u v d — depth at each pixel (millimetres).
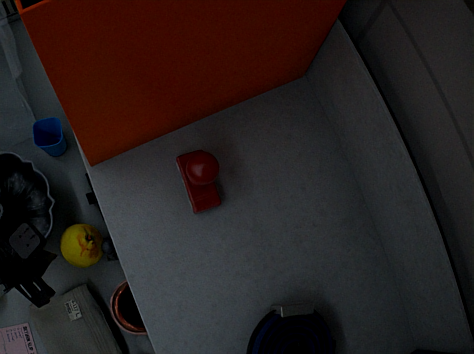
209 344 474
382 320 475
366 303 481
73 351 966
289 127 531
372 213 499
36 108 1129
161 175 518
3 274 753
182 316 482
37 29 255
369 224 503
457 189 373
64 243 971
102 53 313
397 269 473
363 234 500
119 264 1039
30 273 803
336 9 398
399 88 419
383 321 475
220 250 498
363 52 459
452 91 338
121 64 338
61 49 286
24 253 753
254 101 539
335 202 509
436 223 381
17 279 810
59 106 1130
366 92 427
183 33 334
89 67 322
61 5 245
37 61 1161
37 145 1008
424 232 399
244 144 526
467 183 355
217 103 507
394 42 397
